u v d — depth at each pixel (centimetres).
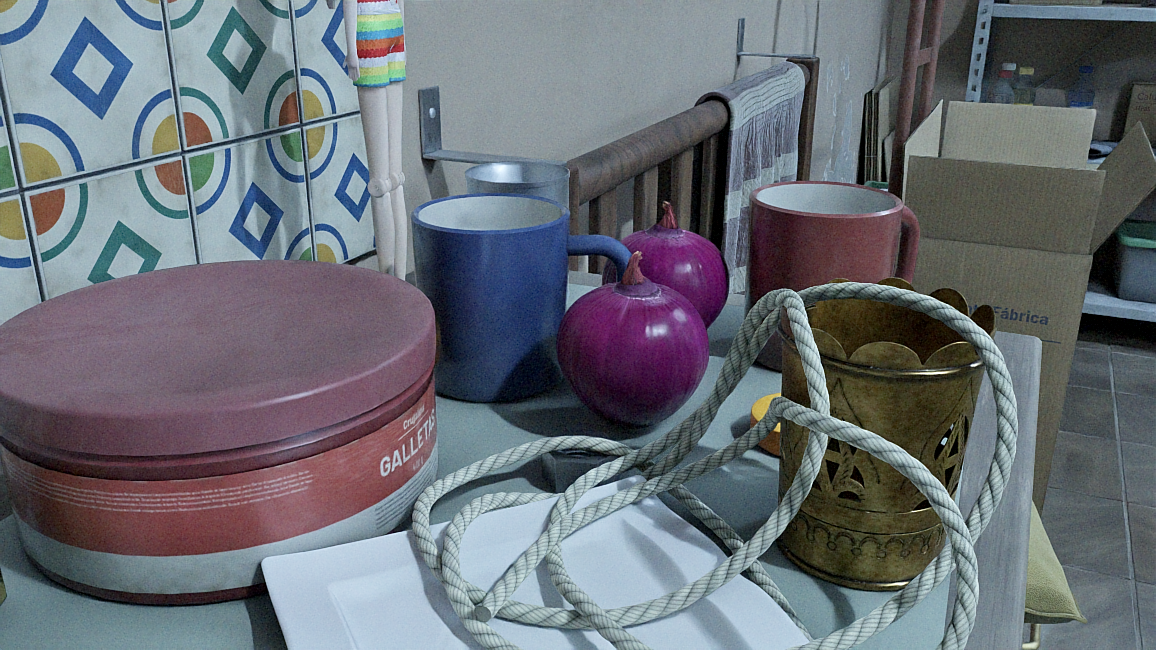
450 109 83.8
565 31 101.2
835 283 38.0
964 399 34.2
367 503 37.6
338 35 67.7
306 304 42.9
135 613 35.3
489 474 44.6
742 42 158.2
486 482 44.0
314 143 67.2
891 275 54.1
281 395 33.9
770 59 177.3
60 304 42.2
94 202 52.0
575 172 78.3
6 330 39.5
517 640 32.9
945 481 38.9
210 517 34.4
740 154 120.2
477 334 49.9
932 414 33.8
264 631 34.4
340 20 67.7
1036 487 174.1
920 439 34.2
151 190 55.3
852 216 51.0
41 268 49.8
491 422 49.5
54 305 42.2
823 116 228.6
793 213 51.7
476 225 55.6
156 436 32.9
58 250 50.5
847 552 36.3
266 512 35.0
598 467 40.8
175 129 56.2
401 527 39.7
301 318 41.3
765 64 174.7
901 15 302.2
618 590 35.3
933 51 198.9
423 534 36.4
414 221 50.0
